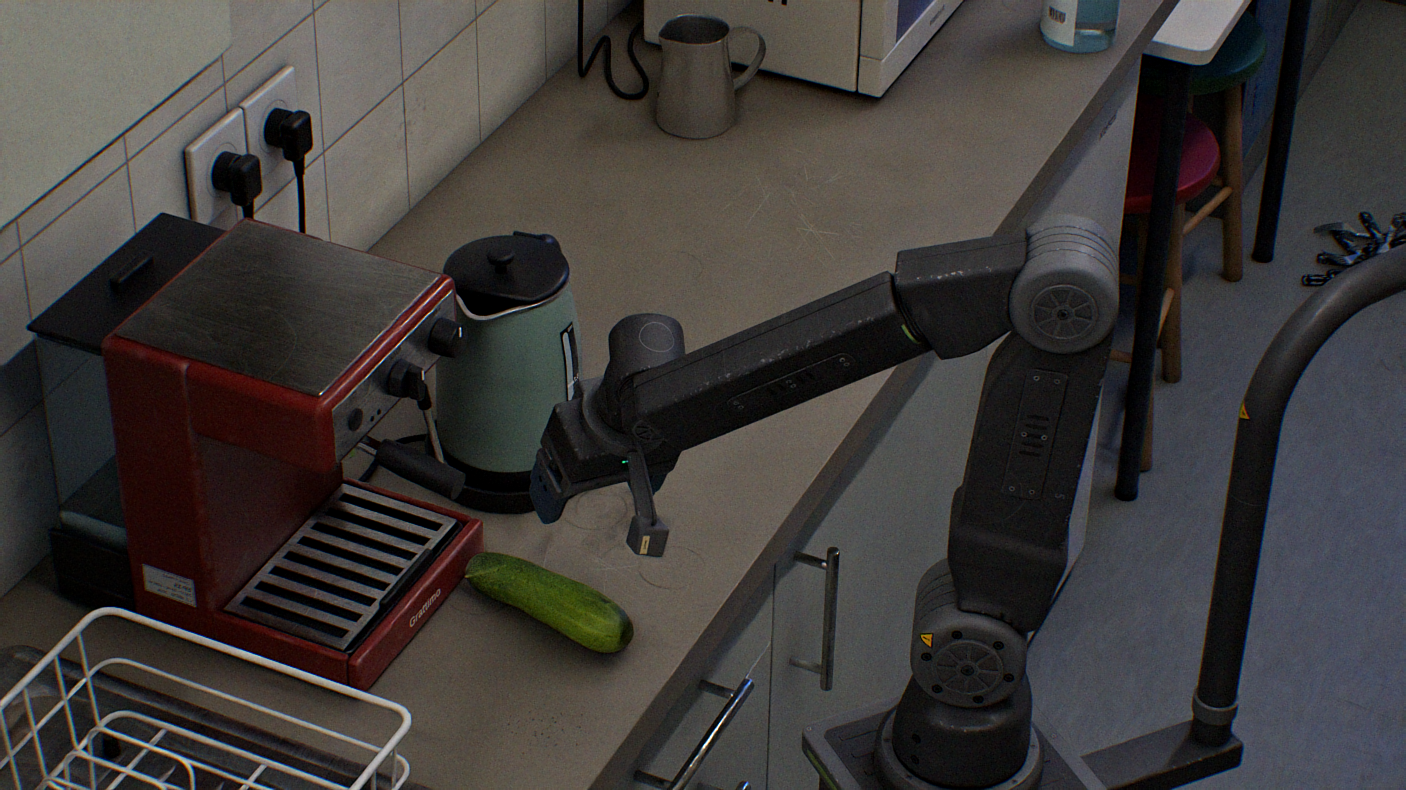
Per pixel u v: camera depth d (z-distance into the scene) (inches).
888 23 120.00
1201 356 169.68
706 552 97.36
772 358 78.83
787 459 101.72
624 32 127.24
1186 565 153.62
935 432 117.90
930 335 78.03
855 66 121.39
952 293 77.16
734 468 101.23
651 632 93.91
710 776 102.22
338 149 107.96
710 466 101.31
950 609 83.36
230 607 91.96
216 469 89.26
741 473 101.00
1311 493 158.97
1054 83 124.12
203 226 93.47
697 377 79.92
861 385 105.48
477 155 118.41
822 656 106.45
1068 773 88.13
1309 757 141.48
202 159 98.40
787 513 99.19
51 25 67.61
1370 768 140.90
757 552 97.40
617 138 119.71
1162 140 144.86
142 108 72.17
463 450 98.47
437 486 88.60
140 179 95.84
